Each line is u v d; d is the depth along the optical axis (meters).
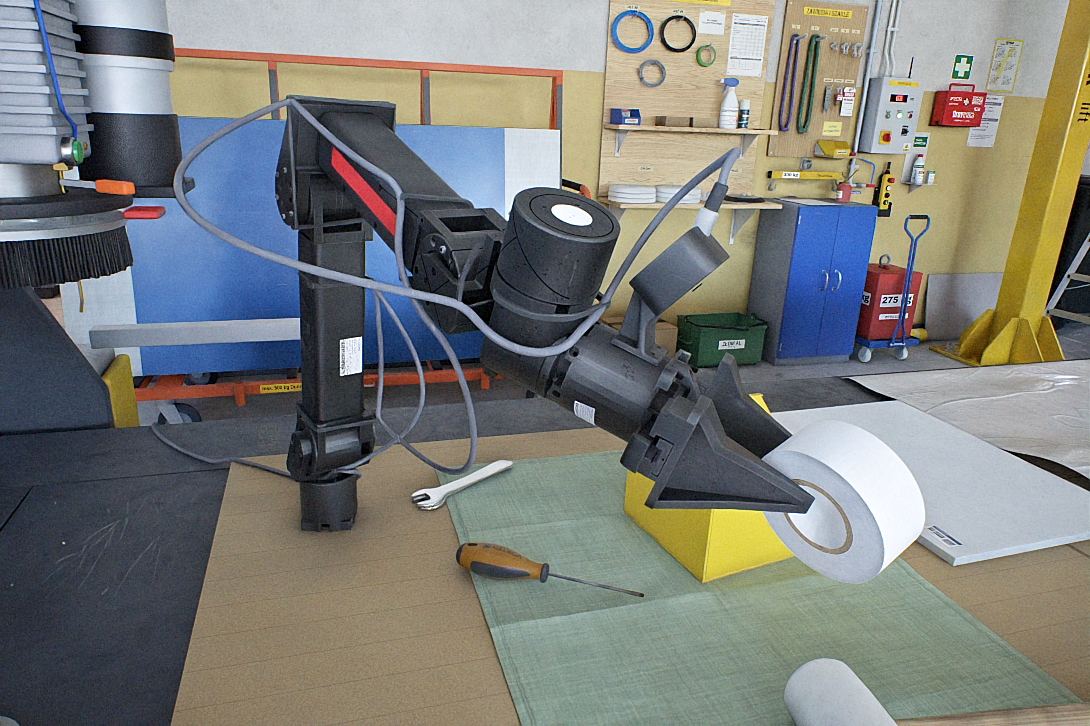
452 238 0.469
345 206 0.660
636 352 0.419
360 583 0.719
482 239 0.479
